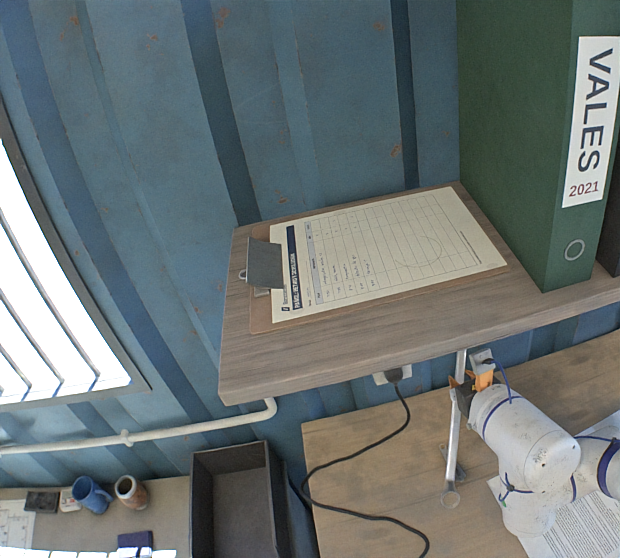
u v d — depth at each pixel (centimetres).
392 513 80.3
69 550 77.0
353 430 96.8
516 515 64.4
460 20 55.8
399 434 95.5
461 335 46.3
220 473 100.8
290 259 58.2
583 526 73.8
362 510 81.0
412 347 45.4
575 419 94.3
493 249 57.0
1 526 76.3
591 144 40.2
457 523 77.7
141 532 84.6
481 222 62.8
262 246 59.2
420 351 45.7
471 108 60.0
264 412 91.1
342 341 46.6
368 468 88.9
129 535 83.3
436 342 45.8
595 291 49.9
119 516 88.3
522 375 106.1
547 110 40.4
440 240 59.4
